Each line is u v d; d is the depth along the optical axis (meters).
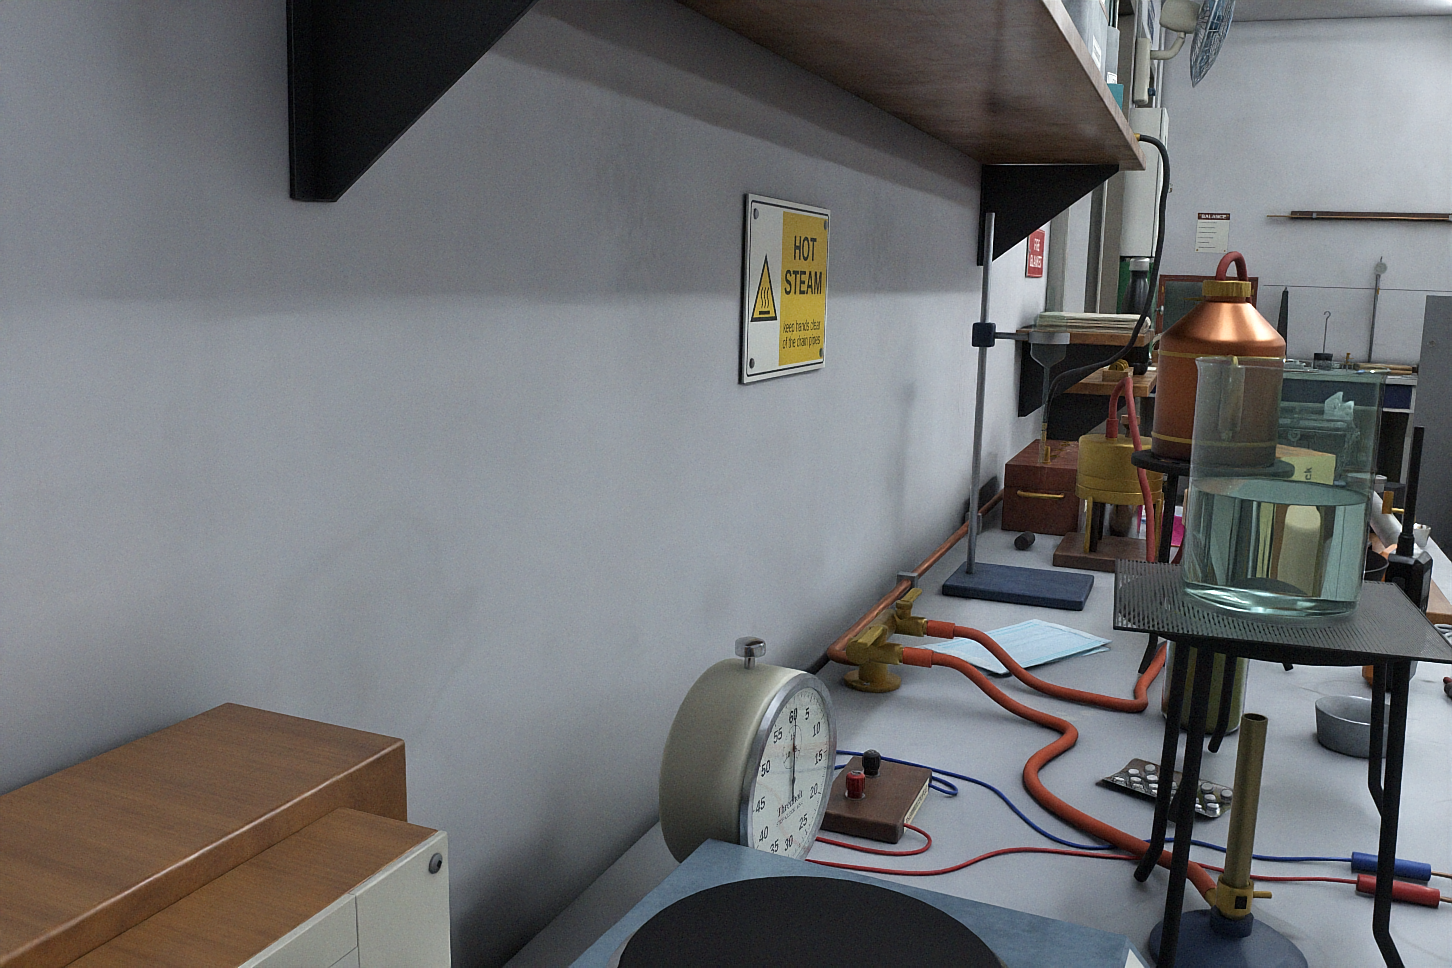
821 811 0.692
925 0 0.727
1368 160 5.478
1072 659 1.161
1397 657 0.522
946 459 1.649
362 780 0.376
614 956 0.485
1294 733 0.976
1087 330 2.128
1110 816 0.816
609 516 0.726
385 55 0.442
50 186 0.360
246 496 0.447
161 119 0.396
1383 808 0.603
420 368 0.540
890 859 0.749
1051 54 0.885
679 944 0.481
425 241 0.536
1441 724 1.000
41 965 0.270
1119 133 1.326
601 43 0.667
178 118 0.402
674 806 0.620
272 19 0.438
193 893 0.311
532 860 0.673
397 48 0.440
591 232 0.676
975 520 1.425
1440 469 2.621
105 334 0.383
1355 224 5.537
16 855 0.307
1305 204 5.605
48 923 0.275
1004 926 0.526
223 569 0.440
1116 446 1.514
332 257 0.480
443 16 0.431
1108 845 0.768
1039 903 0.698
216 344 0.427
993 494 2.044
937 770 0.884
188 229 0.411
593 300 0.685
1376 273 5.532
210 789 0.351
